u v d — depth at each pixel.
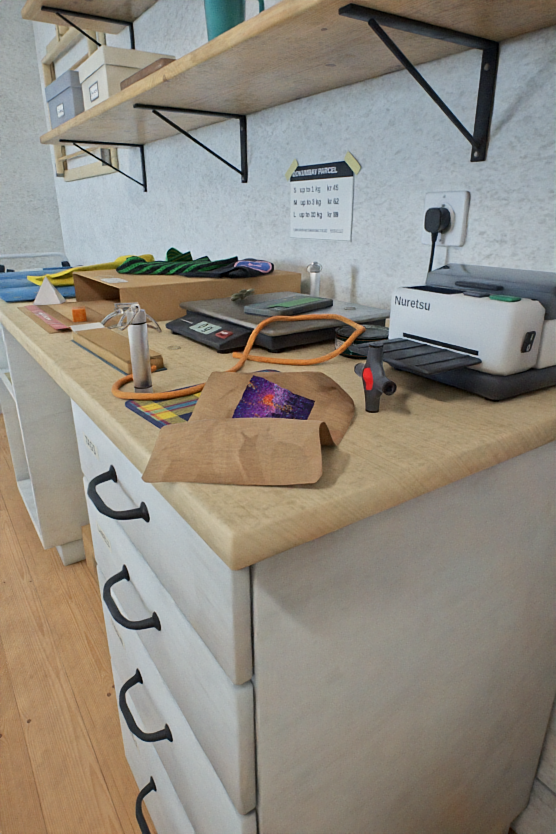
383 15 0.610
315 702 0.474
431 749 0.639
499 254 0.786
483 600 0.599
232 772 0.463
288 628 0.422
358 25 0.654
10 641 1.412
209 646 0.446
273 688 0.434
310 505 0.368
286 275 1.122
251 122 1.241
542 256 0.733
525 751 0.835
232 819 0.491
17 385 1.457
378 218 0.971
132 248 2.070
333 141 1.028
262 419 0.416
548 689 0.809
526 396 0.581
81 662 1.344
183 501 0.394
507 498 0.560
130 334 0.562
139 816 0.742
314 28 0.664
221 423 0.425
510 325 0.526
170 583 0.504
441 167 0.839
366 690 0.516
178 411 0.535
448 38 0.686
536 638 0.721
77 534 1.689
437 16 0.626
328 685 0.477
